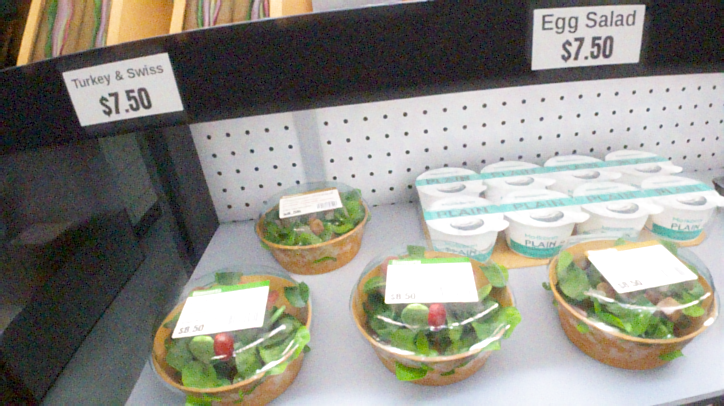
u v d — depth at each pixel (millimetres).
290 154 639
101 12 247
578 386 348
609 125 637
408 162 654
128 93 212
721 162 675
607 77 219
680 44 211
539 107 619
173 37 201
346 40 206
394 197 682
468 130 633
